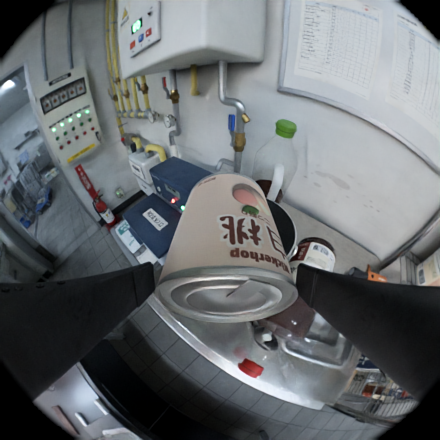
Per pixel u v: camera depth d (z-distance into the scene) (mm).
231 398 528
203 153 726
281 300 97
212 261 70
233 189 129
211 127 590
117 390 335
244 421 358
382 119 196
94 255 1250
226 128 550
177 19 126
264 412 412
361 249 406
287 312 198
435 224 158
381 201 317
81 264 1149
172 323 305
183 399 495
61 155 713
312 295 67
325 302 55
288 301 96
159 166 626
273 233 103
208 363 737
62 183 2255
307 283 74
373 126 231
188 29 142
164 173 586
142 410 273
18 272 495
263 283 75
